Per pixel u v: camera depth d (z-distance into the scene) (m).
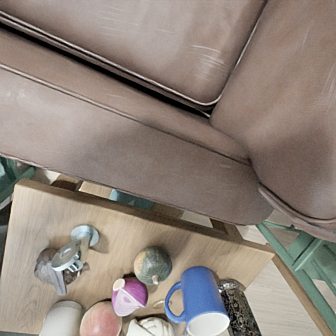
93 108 0.248
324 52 0.234
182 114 0.355
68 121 0.241
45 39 0.340
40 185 0.330
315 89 0.232
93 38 0.332
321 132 0.218
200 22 0.325
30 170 0.831
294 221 0.258
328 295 1.548
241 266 0.445
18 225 0.340
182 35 0.330
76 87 0.251
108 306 0.415
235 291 0.421
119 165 0.271
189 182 0.293
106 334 0.383
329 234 0.227
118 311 0.376
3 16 0.321
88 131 0.248
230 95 0.374
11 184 0.714
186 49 0.343
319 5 0.258
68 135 0.247
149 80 0.378
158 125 0.278
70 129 0.244
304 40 0.264
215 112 0.405
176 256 0.410
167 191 0.297
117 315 0.411
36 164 0.276
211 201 0.312
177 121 0.299
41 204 0.328
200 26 0.328
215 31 0.335
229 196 0.311
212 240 0.402
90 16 0.312
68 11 0.306
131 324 0.453
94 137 0.252
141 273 0.352
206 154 0.288
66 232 0.357
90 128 0.247
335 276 0.677
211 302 0.356
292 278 1.009
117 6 0.308
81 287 0.420
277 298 1.493
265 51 0.322
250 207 0.325
